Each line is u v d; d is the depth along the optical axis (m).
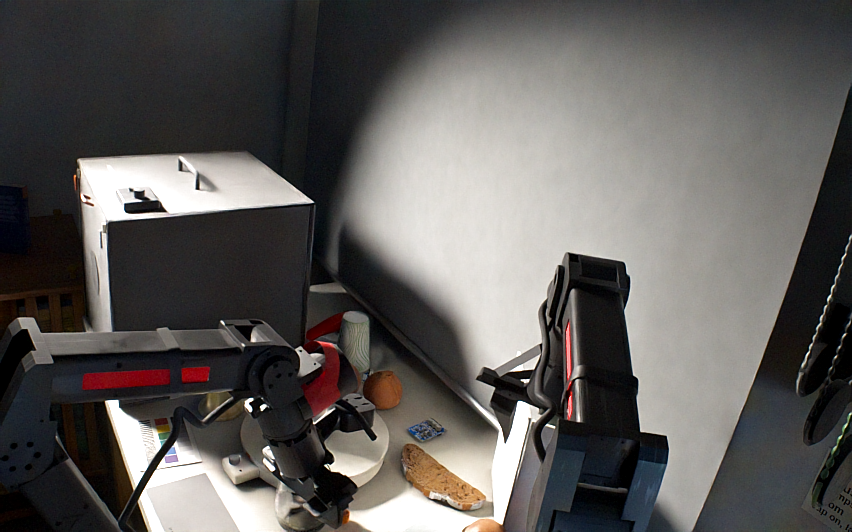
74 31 1.807
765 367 0.918
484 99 1.155
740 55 0.751
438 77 1.260
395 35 1.369
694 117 0.816
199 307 1.185
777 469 0.911
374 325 1.595
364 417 0.800
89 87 1.892
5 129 1.804
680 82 0.826
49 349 0.543
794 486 0.889
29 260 1.582
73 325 1.570
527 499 0.945
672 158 0.851
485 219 1.188
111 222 1.036
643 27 0.863
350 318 1.388
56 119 1.874
